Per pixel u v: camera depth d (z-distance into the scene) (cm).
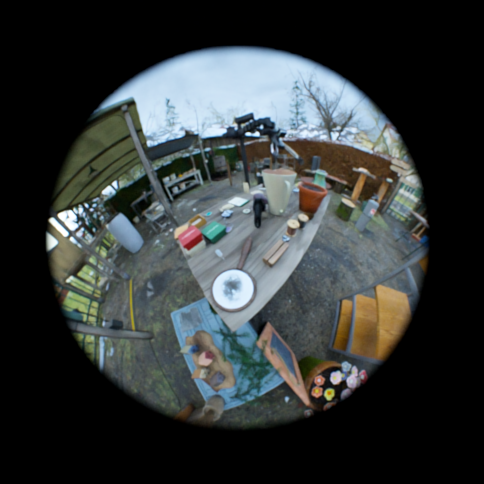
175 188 331.1
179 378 29.8
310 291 77.5
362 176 118.0
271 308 76.3
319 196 32.0
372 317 23.2
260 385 15.3
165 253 144.9
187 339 31.5
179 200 324.5
